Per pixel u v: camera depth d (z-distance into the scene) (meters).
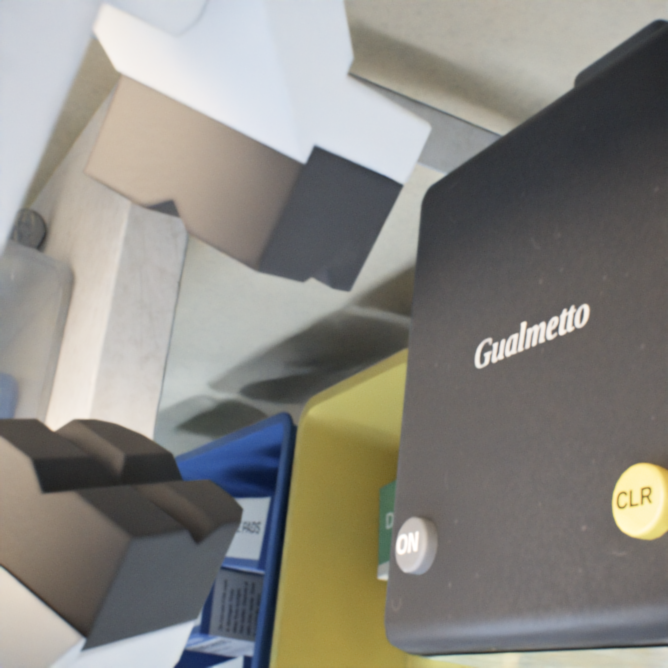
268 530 0.898
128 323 0.457
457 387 0.320
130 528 0.080
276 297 0.916
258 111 0.071
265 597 0.834
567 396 0.274
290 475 0.877
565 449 0.269
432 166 0.555
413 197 0.730
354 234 0.083
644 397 0.249
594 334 0.271
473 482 0.300
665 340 0.248
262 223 0.075
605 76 0.296
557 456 0.271
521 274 0.306
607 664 0.282
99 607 0.079
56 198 0.632
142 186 0.080
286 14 0.063
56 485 0.084
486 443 0.299
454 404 0.319
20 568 0.083
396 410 0.828
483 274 0.324
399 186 0.085
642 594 0.234
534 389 0.287
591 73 0.349
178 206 0.078
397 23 0.562
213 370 1.111
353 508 0.854
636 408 0.251
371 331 0.964
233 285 0.902
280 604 0.808
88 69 0.632
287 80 0.066
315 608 0.815
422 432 0.330
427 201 0.367
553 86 0.598
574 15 0.542
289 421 0.884
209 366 1.100
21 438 0.086
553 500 0.268
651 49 0.282
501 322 0.309
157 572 0.083
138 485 0.090
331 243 0.081
